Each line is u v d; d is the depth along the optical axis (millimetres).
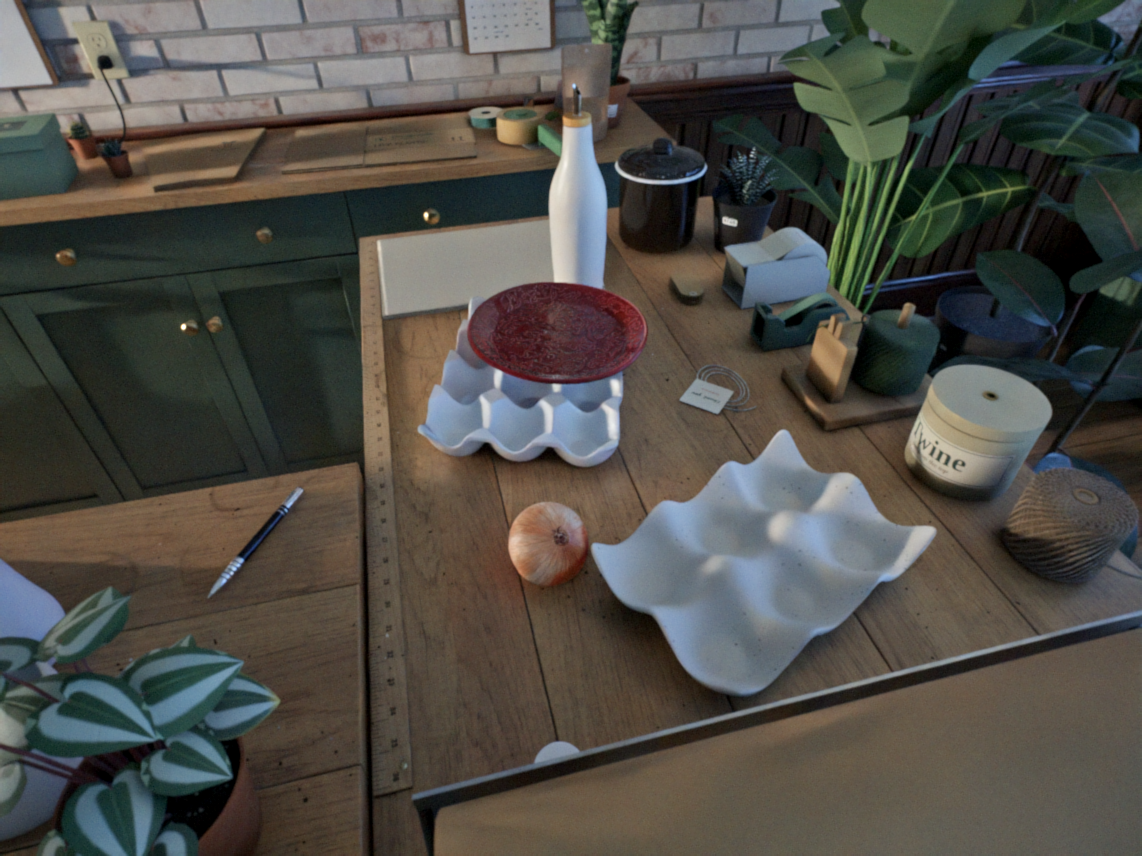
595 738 523
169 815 386
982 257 1243
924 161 2161
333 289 1586
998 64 1284
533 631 595
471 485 729
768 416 807
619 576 606
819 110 1401
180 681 355
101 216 1366
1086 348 1330
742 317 972
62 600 604
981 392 680
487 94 1743
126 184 1391
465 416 780
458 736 526
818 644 580
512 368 762
